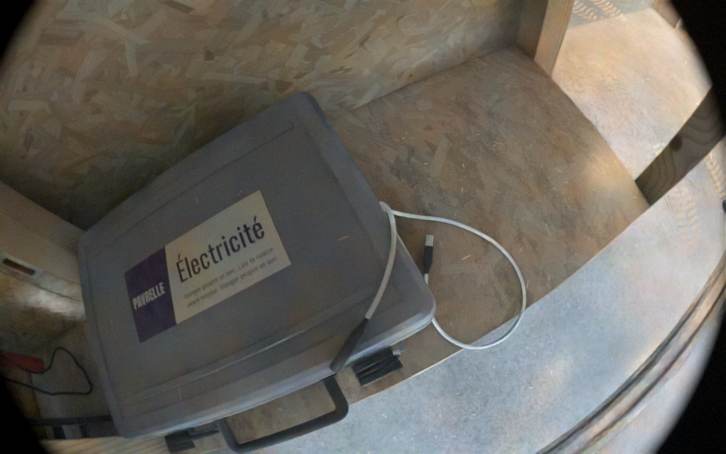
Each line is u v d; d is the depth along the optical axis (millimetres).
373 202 278
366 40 396
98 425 526
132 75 284
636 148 560
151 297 280
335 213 281
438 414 468
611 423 242
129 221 318
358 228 273
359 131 436
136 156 375
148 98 319
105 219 325
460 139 409
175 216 308
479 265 351
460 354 498
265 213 291
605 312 468
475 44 478
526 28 414
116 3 208
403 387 495
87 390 563
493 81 435
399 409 482
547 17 363
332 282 260
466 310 337
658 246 479
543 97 413
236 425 326
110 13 212
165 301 277
